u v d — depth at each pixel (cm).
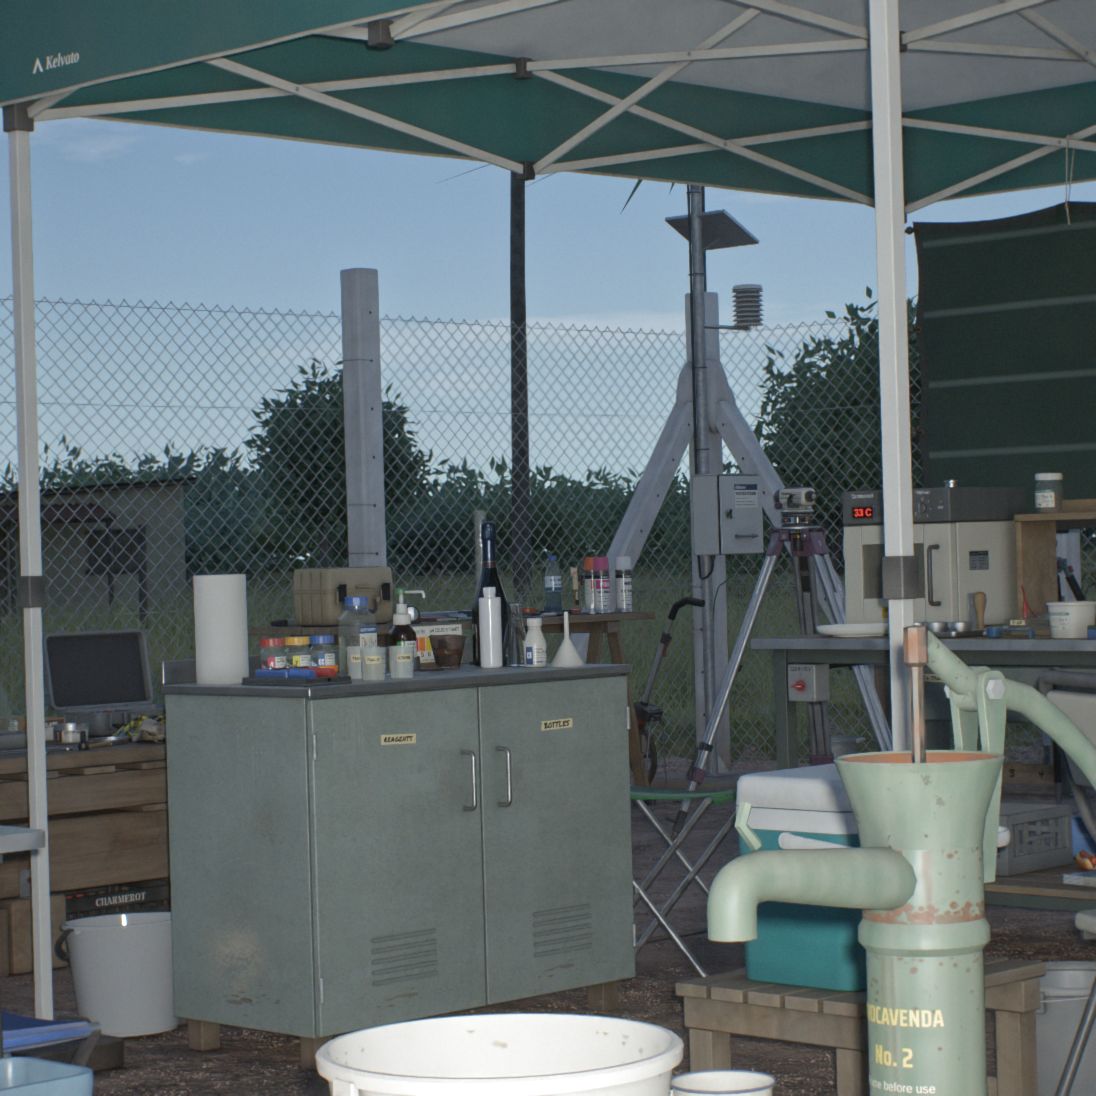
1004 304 751.4
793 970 449.6
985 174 758.5
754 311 1199.7
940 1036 217.7
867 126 771.9
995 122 759.3
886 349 411.6
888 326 411.3
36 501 568.2
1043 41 721.2
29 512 566.9
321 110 632.0
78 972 604.1
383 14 484.8
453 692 583.8
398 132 649.5
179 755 585.8
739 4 694.0
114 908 747.5
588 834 612.4
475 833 587.6
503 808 593.7
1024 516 719.4
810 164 758.5
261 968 568.2
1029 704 231.6
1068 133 743.2
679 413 1253.6
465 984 584.7
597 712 615.2
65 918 712.2
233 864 573.9
